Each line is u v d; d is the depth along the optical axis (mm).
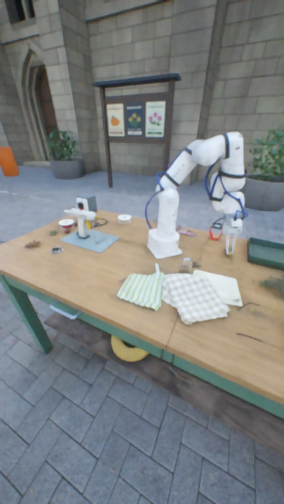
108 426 920
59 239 919
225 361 430
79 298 589
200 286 593
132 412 972
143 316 534
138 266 738
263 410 816
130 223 1099
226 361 430
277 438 734
